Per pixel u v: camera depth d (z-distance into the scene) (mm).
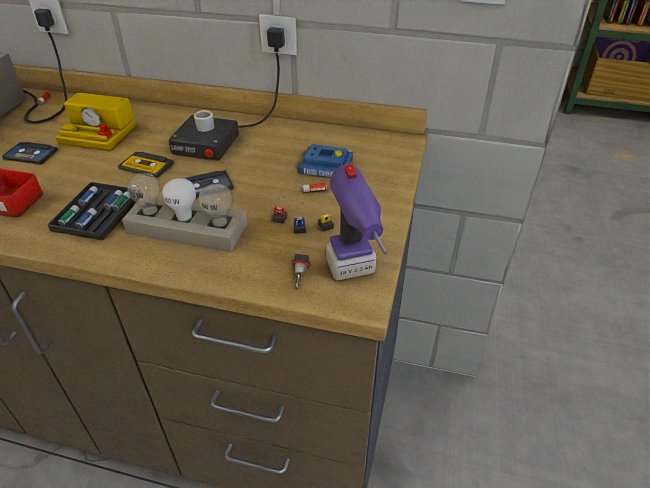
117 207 1021
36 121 1300
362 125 1272
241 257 935
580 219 2439
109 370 1160
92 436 1429
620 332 1943
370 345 874
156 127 1284
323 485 1262
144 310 974
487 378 1799
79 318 1051
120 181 1113
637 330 1949
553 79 1112
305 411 1062
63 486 1529
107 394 1239
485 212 1368
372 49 1168
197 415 1191
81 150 1207
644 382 1781
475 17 1072
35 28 1351
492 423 1673
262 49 1220
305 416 1074
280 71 1258
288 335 913
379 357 951
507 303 2054
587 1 1000
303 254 940
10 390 1371
